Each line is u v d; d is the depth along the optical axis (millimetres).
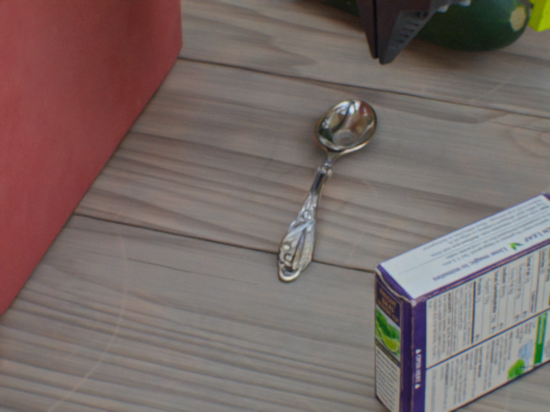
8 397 612
